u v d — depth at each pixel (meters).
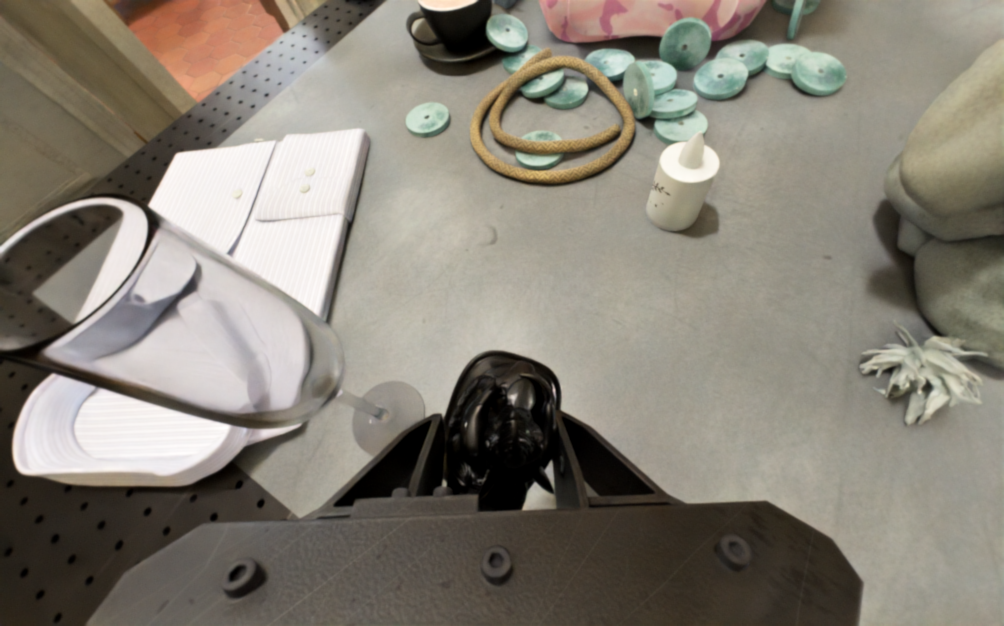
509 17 0.473
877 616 0.214
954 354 0.238
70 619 0.260
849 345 0.281
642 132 0.401
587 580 0.057
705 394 0.277
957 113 0.193
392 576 0.057
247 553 0.060
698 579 0.058
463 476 0.122
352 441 0.291
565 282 0.331
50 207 1.252
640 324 0.307
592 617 0.054
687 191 0.299
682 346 0.295
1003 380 0.259
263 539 0.062
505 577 0.057
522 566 0.059
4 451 0.322
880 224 0.322
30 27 0.967
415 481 0.095
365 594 0.055
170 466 0.267
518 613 0.054
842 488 0.242
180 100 0.784
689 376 0.284
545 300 0.326
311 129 0.467
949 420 0.252
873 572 0.223
